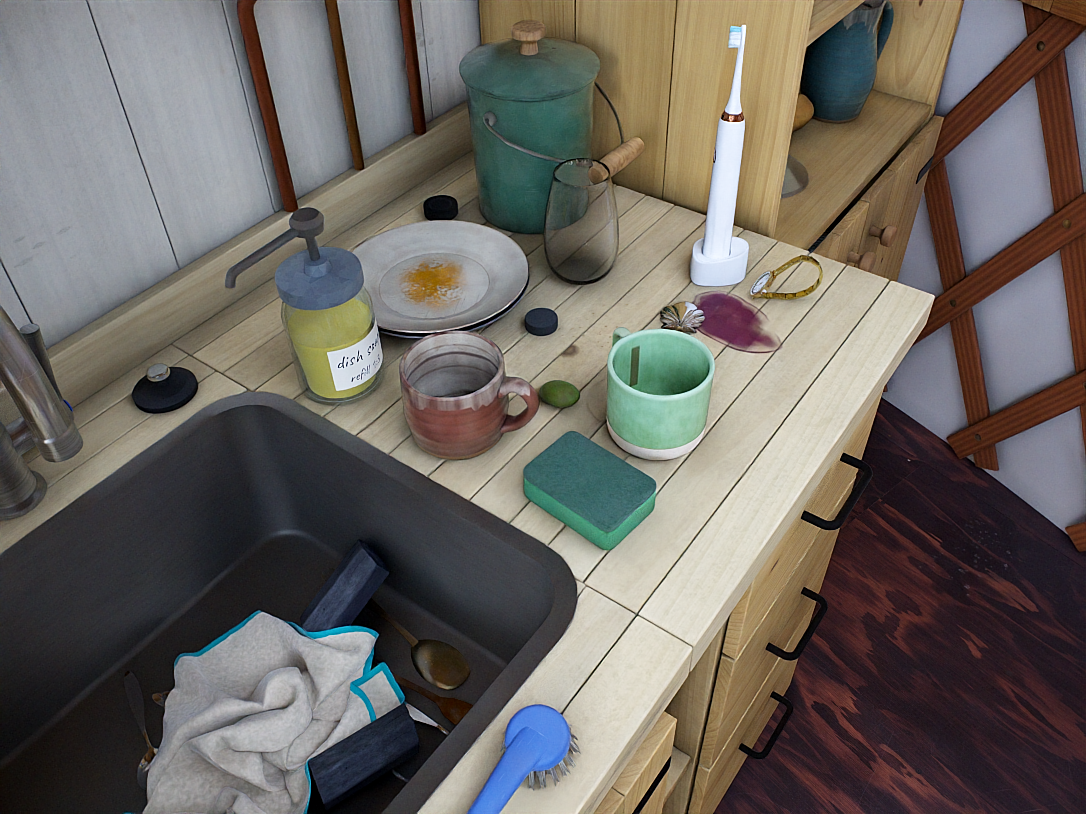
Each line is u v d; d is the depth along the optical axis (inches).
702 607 27.27
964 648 65.87
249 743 29.70
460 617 33.87
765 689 50.49
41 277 31.77
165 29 31.84
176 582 34.91
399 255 39.64
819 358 35.25
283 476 36.19
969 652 65.62
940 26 55.92
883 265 62.19
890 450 80.12
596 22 40.95
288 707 30.38
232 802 29.44
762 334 36.31
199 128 34.61
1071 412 69.00
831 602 68.98
